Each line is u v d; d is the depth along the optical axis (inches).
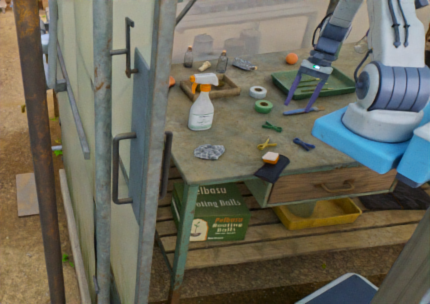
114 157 38.90
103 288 54.86
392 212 72.26
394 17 34.87
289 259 77.22
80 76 45.23
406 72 33.65
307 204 75.22
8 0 207.10
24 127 119.41
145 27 31.60
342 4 45.13
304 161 54.55
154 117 32.53
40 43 40.68
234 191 71.27
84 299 67.68
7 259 83.65
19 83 139.96
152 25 29.90
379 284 71.75
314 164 53.94
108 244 50.09
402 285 40.21
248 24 79.35
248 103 66.08
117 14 39.91
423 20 81.44
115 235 56.07
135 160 39.14
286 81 69.81
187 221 59.30
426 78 33.10
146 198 37.47
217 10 77.25
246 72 73.60
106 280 53.94
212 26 78.99
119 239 53.53
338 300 61.32
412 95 33.39
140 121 35.64
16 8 38.31
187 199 56.79
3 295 77.33
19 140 114.59
